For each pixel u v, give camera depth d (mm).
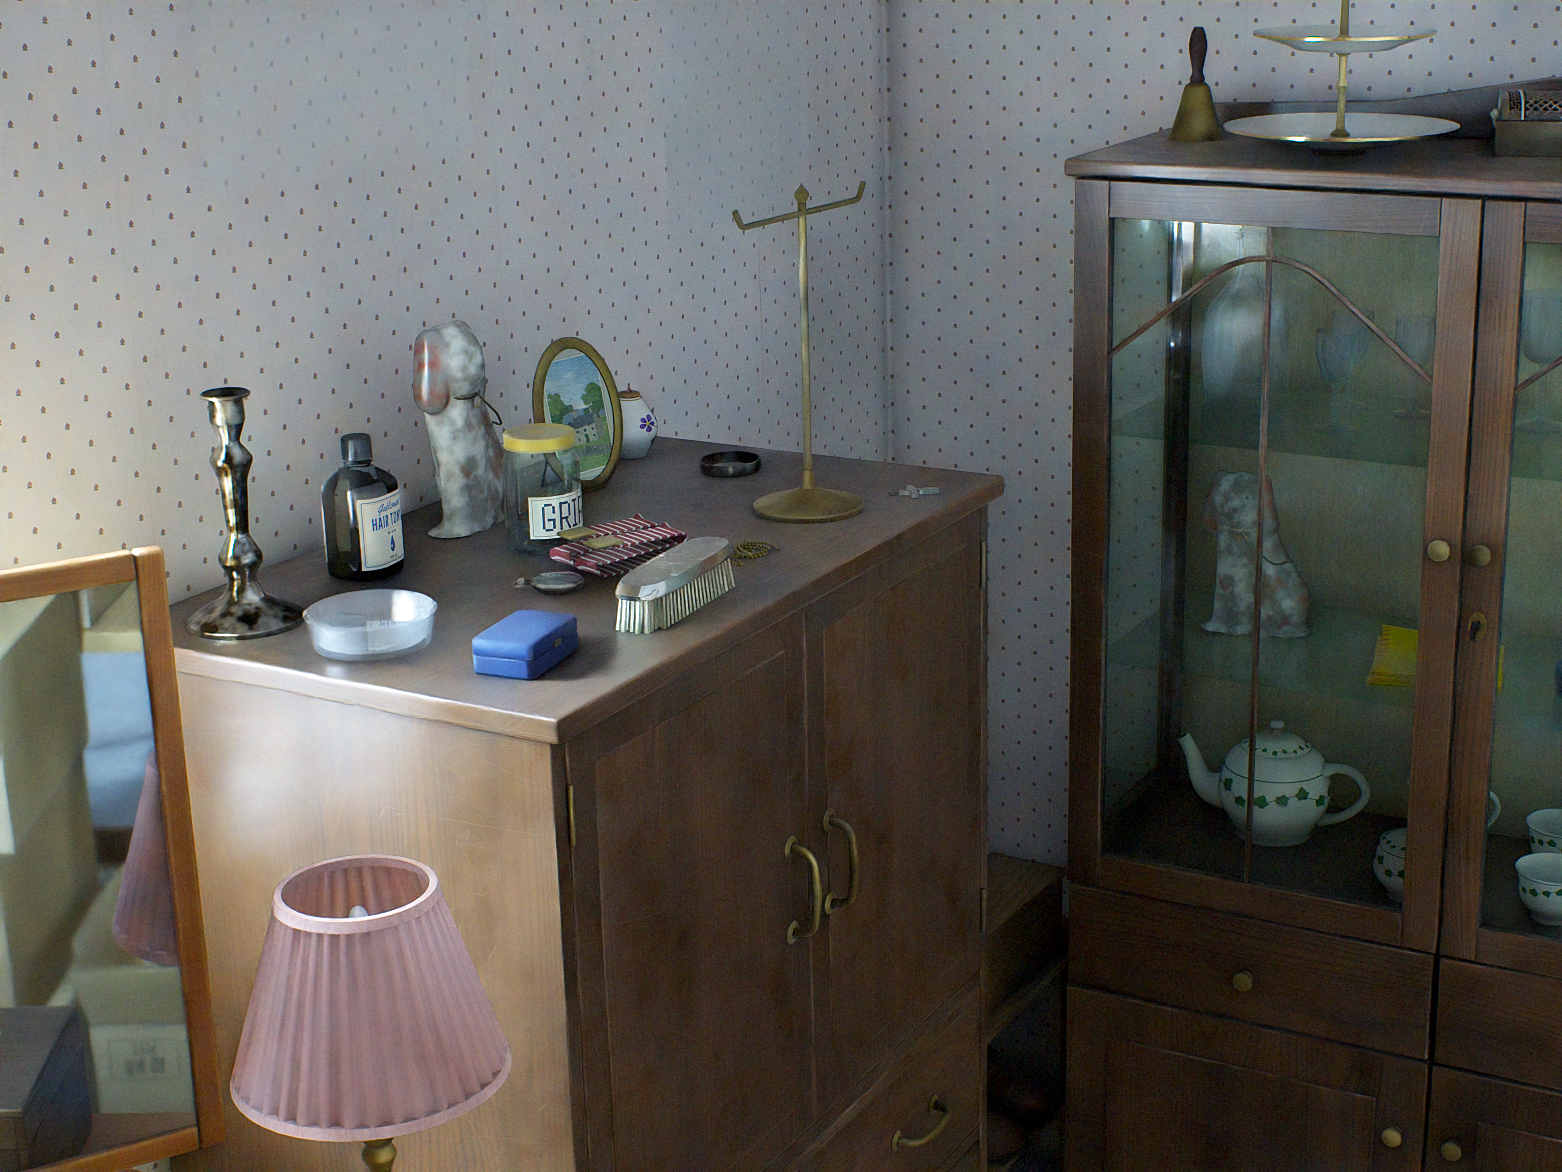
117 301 2020
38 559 1979
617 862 1913
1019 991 3197
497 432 2517
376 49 2269
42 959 1785
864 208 3167
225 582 2182
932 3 3106
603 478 2428
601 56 2595
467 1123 1967
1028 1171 3450
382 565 2137
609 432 2442
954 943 2520
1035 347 3166
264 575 2168
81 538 2019
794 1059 2230
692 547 2070
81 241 1976
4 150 1892
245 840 2008
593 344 2653
